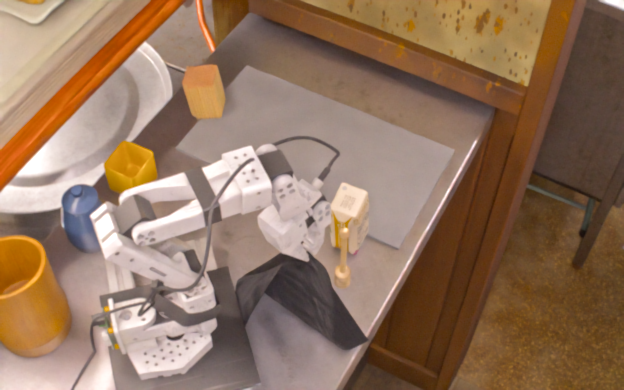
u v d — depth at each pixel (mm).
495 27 1103
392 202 1086
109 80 1485
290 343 960
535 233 2238
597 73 1686
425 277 1621
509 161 1250
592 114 1771
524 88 1146
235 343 918
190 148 1137
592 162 1871
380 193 1095
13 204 1328
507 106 1168
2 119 881
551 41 1050
